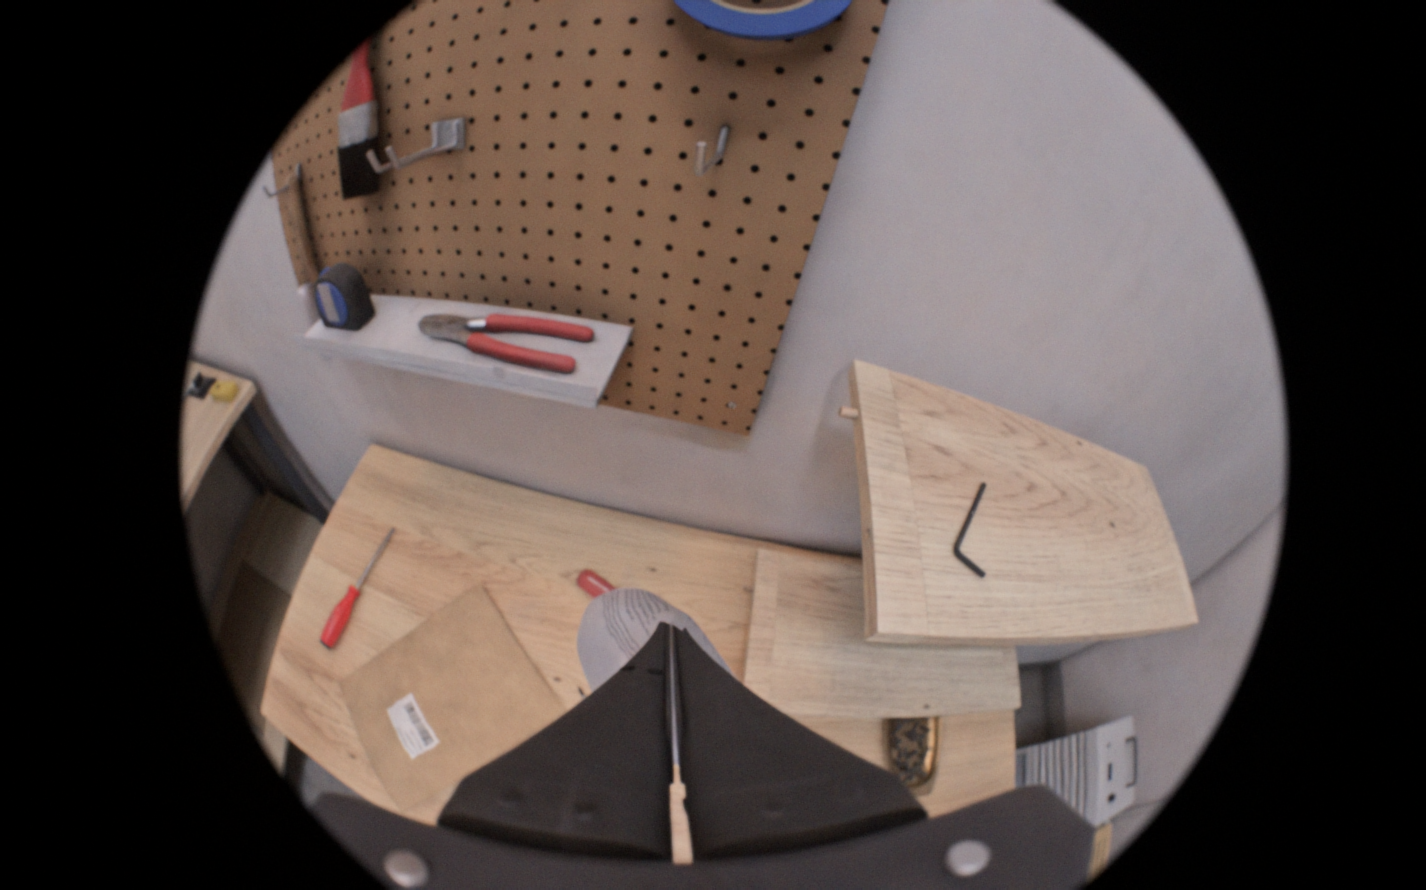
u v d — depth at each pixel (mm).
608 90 211
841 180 272
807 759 65
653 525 642
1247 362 250
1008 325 337
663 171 260
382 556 496
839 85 199
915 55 183
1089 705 1015
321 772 590
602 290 342
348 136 177
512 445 562
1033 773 860
